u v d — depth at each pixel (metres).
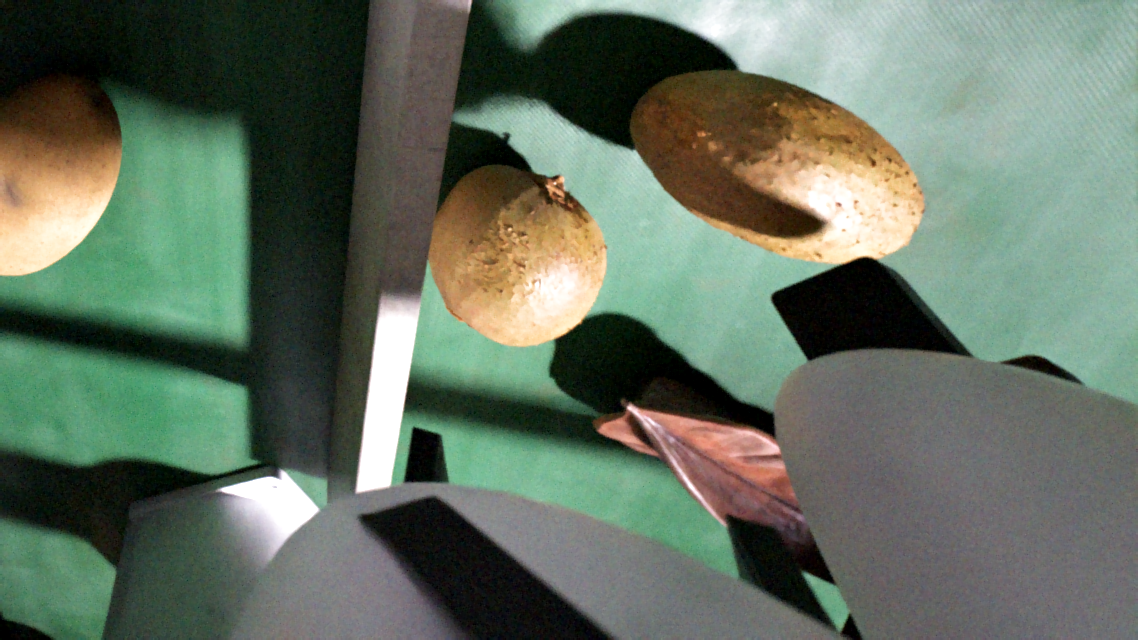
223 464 0.274
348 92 0.176
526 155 0.170
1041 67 0.130
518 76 0.160
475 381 0.212
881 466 0.066
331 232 0.200
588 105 0.159
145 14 0.182
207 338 0.239
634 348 0.188
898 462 0.065
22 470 0.326
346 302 0.196
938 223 0.149
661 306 0.179
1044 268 0.147
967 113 0.137
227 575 0.245
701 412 0.183
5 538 0.369
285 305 0.220
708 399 0.188
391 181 0.123
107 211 0.223
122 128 0.204
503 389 0.210
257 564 0.247
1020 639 0.052
